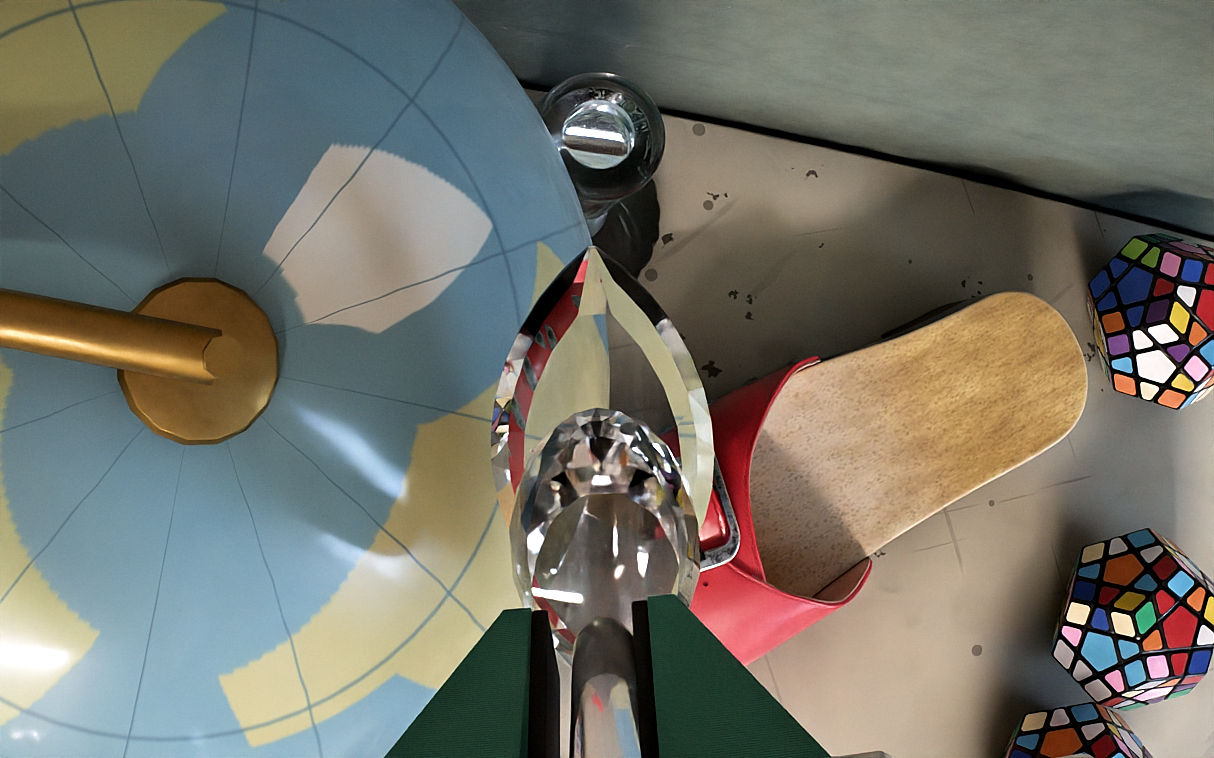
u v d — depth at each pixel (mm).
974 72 429
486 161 220
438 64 220
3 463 161
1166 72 391
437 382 200
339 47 201
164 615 175
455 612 214
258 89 186
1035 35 386
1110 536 539
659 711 124
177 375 159
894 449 479
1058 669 530
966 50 411
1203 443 550
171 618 176
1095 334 537
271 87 187
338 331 186
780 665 512
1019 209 545
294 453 182
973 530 529
